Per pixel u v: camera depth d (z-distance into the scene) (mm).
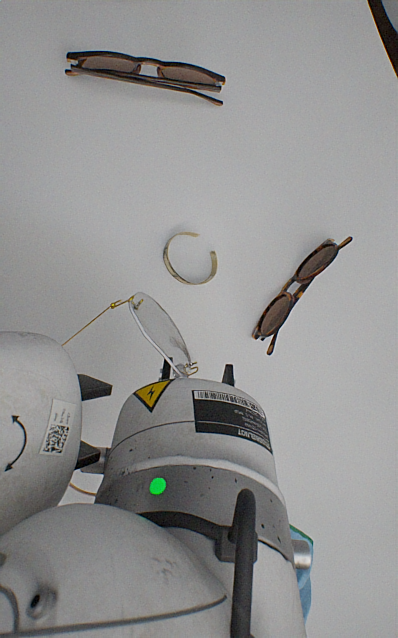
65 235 424
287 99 448
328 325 493
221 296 463
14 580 79
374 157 475
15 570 81
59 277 428
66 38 401
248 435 176
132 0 407
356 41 453
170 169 434
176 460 144
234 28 428
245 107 440
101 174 422
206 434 168
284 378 492
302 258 475
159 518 123
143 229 437
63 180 416
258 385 487
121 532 89
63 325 435
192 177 440
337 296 490
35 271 423
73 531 87
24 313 427
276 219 463
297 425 503
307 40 443
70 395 140
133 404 188
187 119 431
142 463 147
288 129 452
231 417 179
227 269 460
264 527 136
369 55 458
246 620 88
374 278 496
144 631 73
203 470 141
